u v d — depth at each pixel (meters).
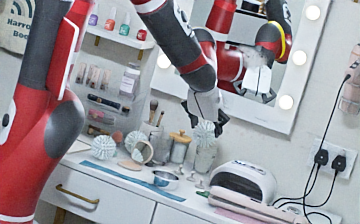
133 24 2.729
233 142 2.671
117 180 2.322
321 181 2.593
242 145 2.662
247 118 2.599
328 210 2.598
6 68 2.907
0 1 2.837
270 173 2.544
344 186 2.571
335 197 2.585
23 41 2.825
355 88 2.424
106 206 2.346
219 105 2.259
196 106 2.277
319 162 2.531
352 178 2.560
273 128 2.576
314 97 2.566
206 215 2.249
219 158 2.693
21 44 2.830
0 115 2.940
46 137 1.760
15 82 2.902
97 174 2.340
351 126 2.540
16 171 1.759
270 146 2.633
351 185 2.564
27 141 1.761
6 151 1.769
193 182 2.497
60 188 2.348
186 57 1.952
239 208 2.294
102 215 2.354
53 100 1.807
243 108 2.598
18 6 2.802
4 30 2.838
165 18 1.869
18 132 1.760
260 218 2.290
